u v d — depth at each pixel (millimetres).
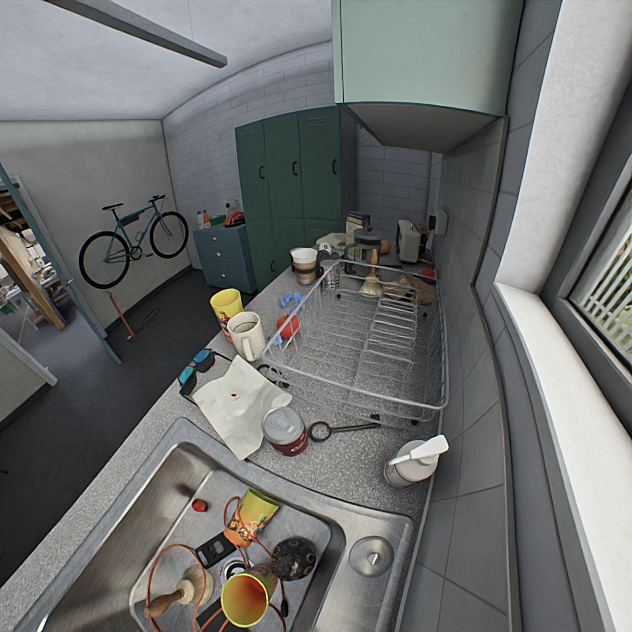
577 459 64
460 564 91
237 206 2200
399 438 337
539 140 125
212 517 310
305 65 993
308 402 416
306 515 337
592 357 114
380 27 148
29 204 756
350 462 311
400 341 508
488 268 302
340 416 387
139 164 1693
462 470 188
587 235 128
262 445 339
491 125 208
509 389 172
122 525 169
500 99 156
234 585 165
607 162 84
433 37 135
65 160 902
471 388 266
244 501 312
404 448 244
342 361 498
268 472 294
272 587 171
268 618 150
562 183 137
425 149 704
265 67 1060
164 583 167
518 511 81
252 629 132
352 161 1384
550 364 135
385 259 941
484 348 258
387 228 1762
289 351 529
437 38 134
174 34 379
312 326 555
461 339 376
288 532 301
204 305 2324
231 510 332
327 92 1130
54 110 581
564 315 171
